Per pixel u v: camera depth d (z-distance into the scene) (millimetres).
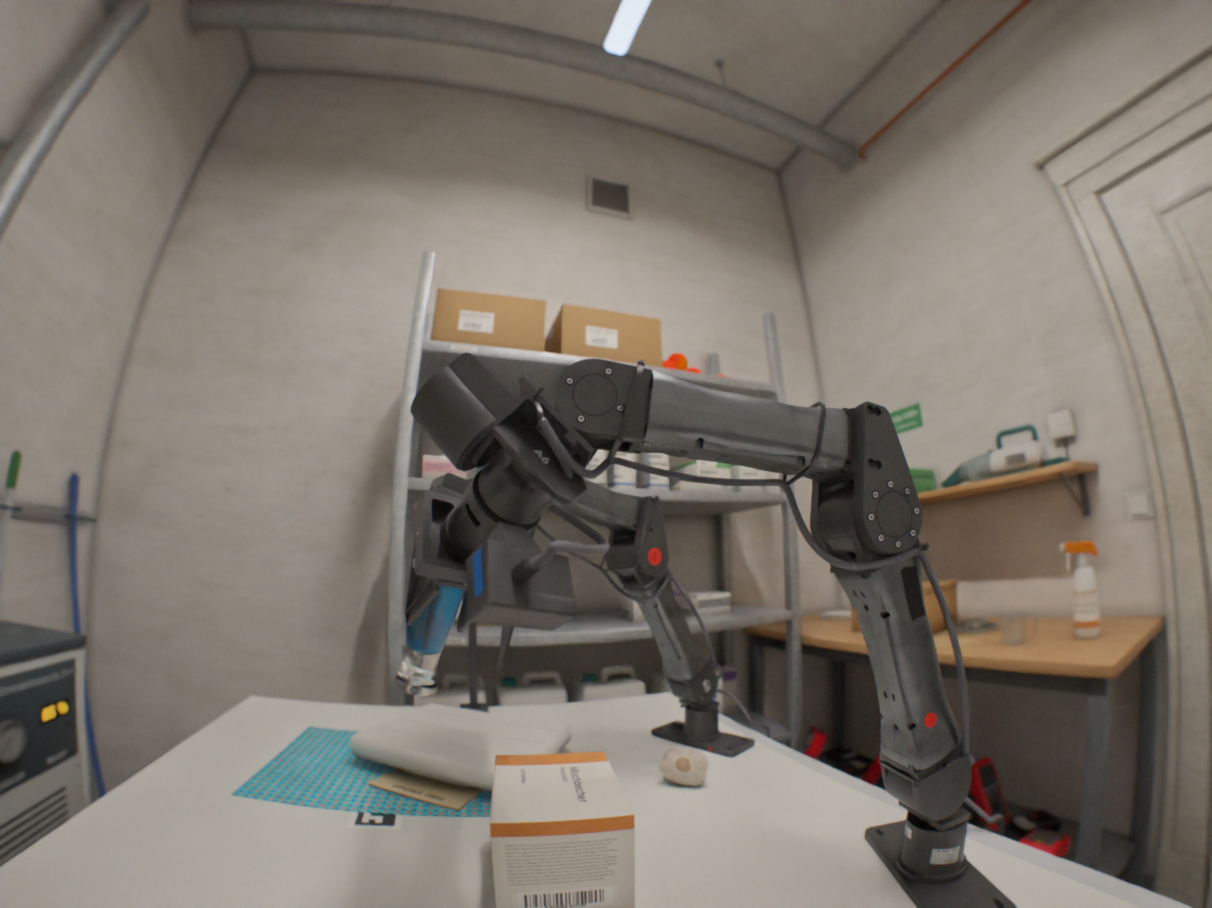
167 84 1088
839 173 2128
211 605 1203
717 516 1903
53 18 561
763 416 365
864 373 1997
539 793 368
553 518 1679
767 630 1660
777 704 1795
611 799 359
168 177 1279
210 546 1246
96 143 858
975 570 1393
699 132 2361
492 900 325
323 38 1585
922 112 1598
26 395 781
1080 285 1066
